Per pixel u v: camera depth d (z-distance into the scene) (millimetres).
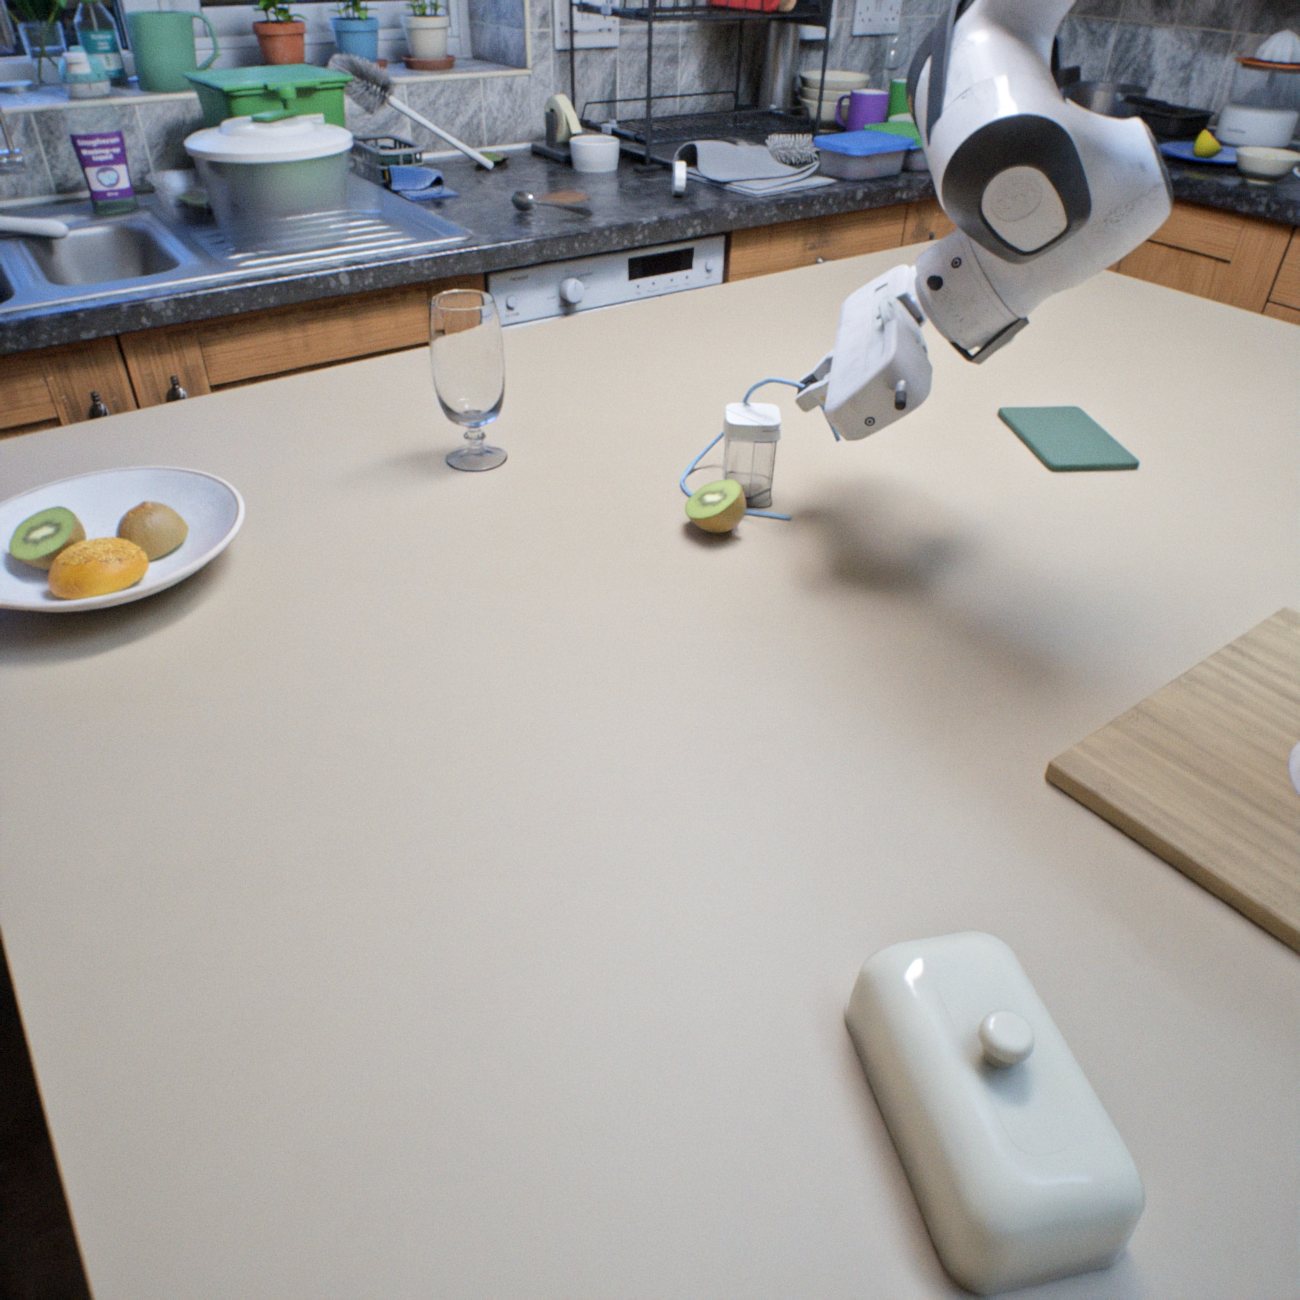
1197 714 688
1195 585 853
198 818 615
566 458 1027
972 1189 395
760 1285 410
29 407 1172
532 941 546
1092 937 554
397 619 791
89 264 1456
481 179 1705
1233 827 602
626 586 835
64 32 3884
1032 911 569
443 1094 474
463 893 572
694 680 735
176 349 1234
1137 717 685
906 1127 443
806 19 1884
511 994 519
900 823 622
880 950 494
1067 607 822
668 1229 427
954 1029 447
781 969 535
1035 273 726
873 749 677
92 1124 458
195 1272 409
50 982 519
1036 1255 391
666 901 570
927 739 687
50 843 596
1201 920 565
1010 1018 429
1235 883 567
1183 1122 468
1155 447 1077
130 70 1725
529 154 1890
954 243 751
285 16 1671
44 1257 1151
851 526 924
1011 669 752
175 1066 483
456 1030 502
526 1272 412
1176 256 1947
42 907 558
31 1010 505
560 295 1512
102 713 693
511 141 1929
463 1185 440
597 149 1744
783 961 539
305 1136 456
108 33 1608
